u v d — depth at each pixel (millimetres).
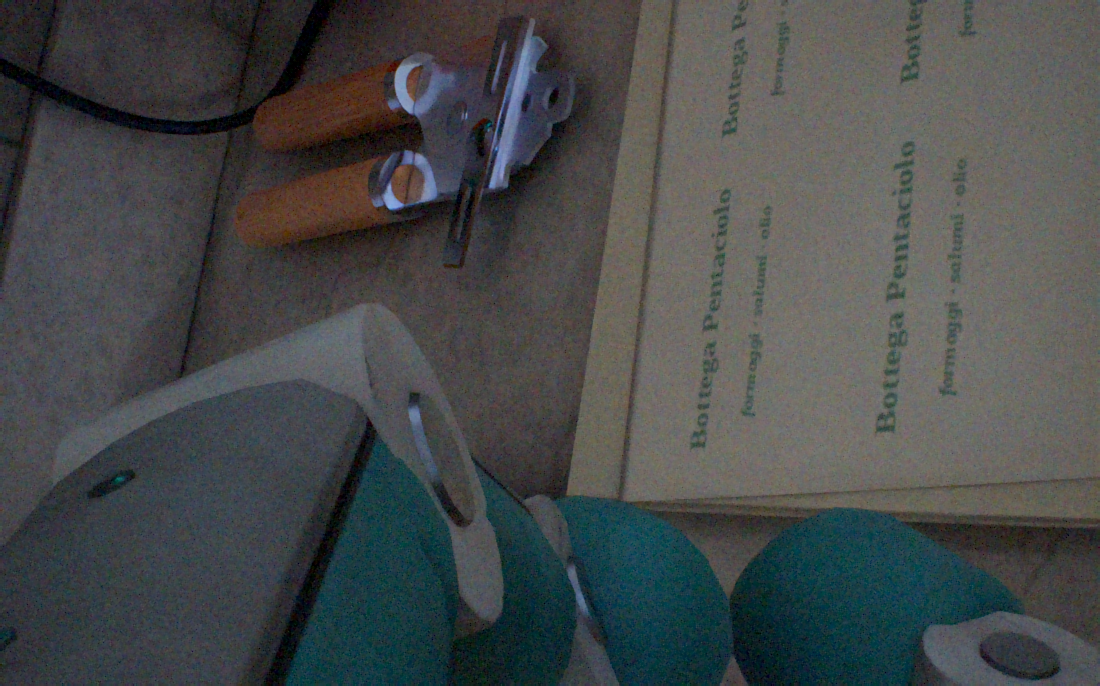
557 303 481
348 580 60
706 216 406
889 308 347
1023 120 326
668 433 400
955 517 325
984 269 327
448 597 72
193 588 51
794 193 381
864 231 359
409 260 561
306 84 667
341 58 644
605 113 482
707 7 424
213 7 717
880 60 365
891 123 358
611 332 429
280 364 78
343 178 564
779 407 369
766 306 380
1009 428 313
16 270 665
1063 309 308
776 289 379
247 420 68
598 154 480
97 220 686
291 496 61
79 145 681
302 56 671
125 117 678
